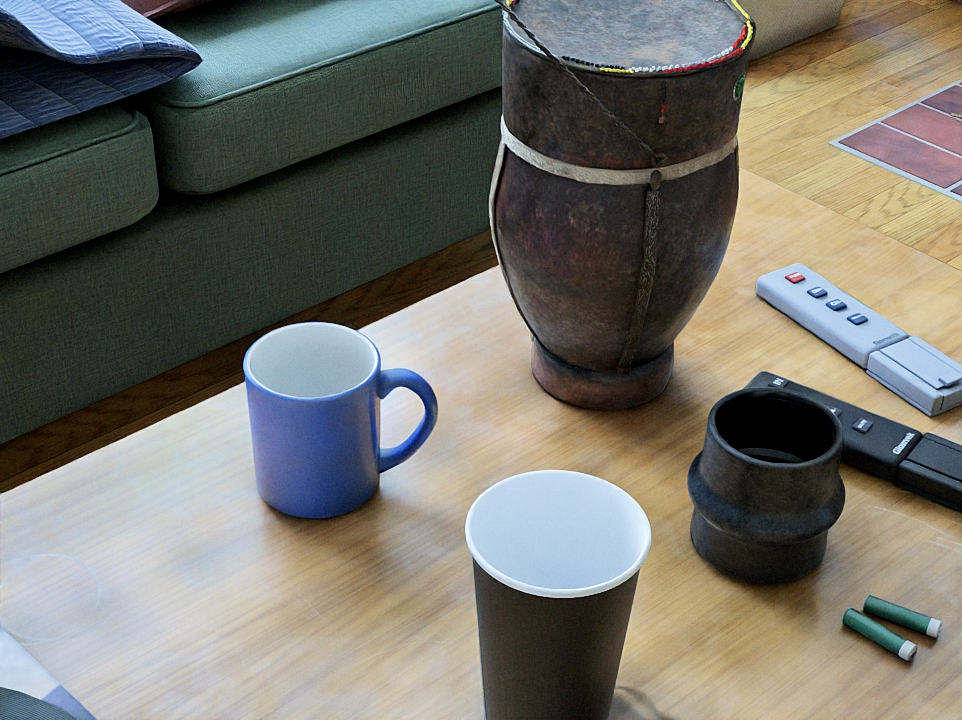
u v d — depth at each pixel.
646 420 1.060
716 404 0.924
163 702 0.845
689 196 0.955
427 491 0.994
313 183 1.631
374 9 1.619
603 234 0.955
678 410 1.070
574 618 0.736
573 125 0.925
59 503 0.978
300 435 0.927
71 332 1.500
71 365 1.518
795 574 0.926
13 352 1.464
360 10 1.614
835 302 1.148
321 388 1.003
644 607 0.912
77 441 1.721
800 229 1.276
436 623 0.898
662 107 0.909
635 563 0.738
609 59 0.921
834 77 2.541
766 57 2.601
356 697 0.850
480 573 0.750
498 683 0.785
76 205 1.402
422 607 0.908
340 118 1.574
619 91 0.903
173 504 0.979
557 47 0.928
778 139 2.355
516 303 1.057
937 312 1.178
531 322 1.047
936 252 2.091
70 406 1.539
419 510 0.979
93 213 1.419
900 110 2.440
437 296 1.183
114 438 1.727
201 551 0.944
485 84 1.698
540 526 0.809
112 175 1.415
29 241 1.385
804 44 2.647
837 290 1.167
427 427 0.969
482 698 0.852
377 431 0.963
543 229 0.970
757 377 1.074
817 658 0.881
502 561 0.809
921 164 2.289
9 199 1.352
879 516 0.983
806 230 1.275
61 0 1.449
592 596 0.730
